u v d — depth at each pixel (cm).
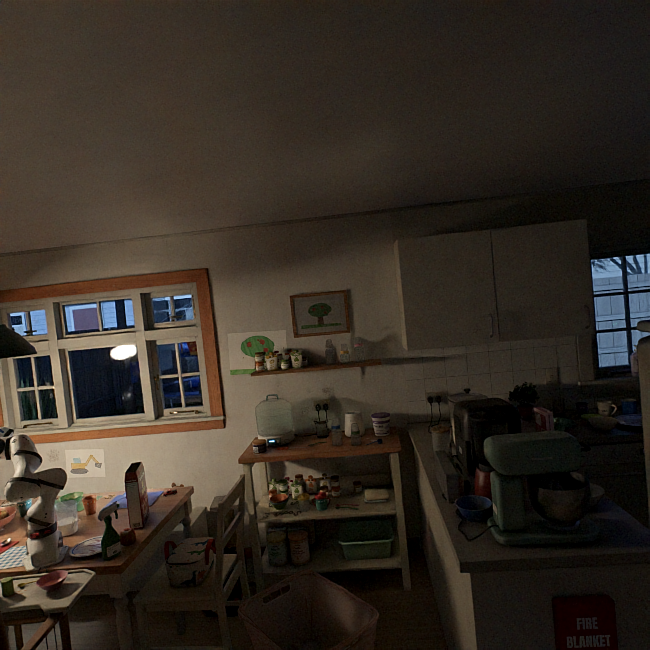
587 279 288.2
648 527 265.3
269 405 340.7
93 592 213.0
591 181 302.6
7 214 240.3
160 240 340.6
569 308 289.9
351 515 291.7
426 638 249.2
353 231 330.1
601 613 148.3
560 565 152.3
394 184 258.6
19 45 102.0
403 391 333.0
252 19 101.1
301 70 124.8
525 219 321.1
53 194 213.7
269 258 335.4
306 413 338.9
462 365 328.3
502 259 291.4
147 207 254.7
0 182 190.1
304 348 336.7
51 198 219.7
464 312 294.6
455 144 199.7
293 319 334.6
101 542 212.6
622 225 316.7
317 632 247.8
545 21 113.1
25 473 219.5
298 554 302.0
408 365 331.1
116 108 135.9
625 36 124.0
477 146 205.5
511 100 158.8
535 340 323.8
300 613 250.7
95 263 345.0
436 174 246.2
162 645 264.2
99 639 274.7
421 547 337.6
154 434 348.1
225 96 135.2
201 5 94.9
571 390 323.7
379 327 332.1
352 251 330.8
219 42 108.3
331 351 335.4
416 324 297.2
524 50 126.0
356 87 137.8
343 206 303.1
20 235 293.1
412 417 332.7
